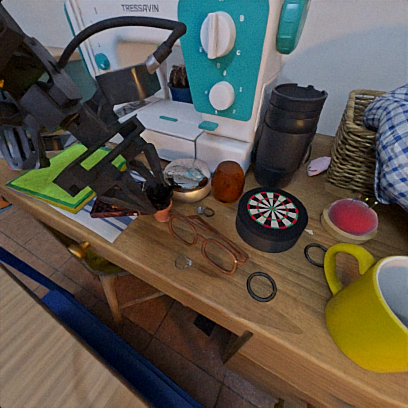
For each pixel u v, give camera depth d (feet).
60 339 0.838
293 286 0.802
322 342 0.668
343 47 1.416
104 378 0.751
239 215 0.914
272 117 0.922
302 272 0.844
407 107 0.775
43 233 3.948
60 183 0.634
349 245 0.632
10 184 1.212
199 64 0.930
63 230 1.324
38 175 1.273
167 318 2.882
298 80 1.663
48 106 0.608
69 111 0.648
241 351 1.218
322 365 0.630
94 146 0.644
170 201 0.993
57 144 1.024
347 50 1.416
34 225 4.090
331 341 0.670
